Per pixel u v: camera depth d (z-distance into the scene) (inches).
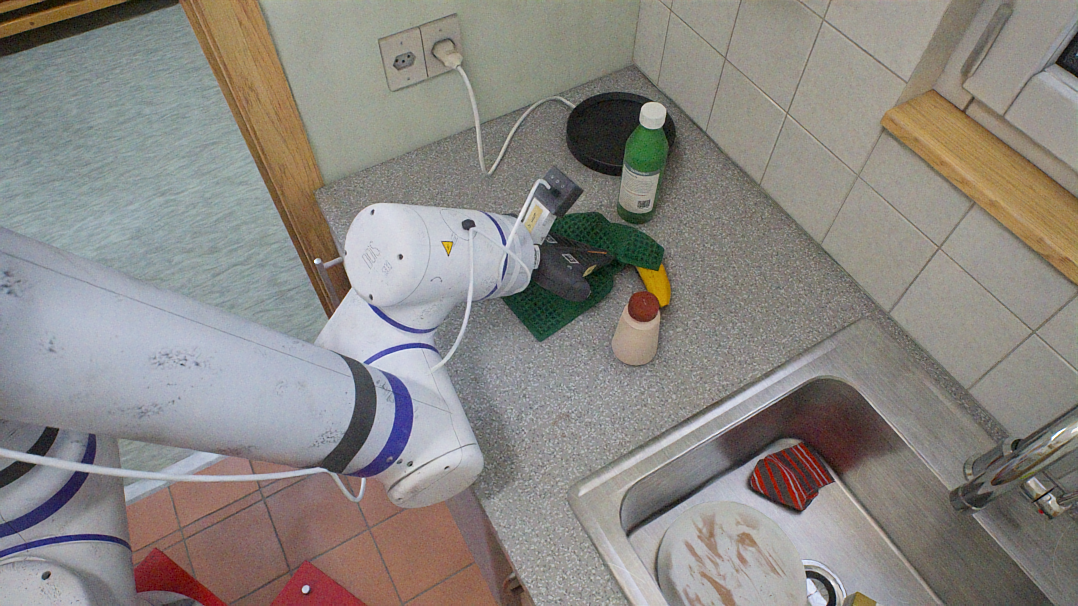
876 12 31.24
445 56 39.95
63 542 27.00
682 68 45.65
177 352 16.45
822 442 40.40
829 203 39.02
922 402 35.62
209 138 96.31
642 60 49.35
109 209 89.20
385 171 44.52
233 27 33.51
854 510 39.37
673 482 36.46
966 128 31.45
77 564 26.82
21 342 13.56
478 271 27.84
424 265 25.47
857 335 37.81
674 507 39.44
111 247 85.82
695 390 36.07
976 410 35.48
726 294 39.37
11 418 14.73
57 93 101.38
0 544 25.91
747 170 44.22
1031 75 27.89
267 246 85.96
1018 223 28.69
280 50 36.13
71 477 26.41
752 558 37.69
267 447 19.73
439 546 66.22
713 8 40.57
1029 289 30.40
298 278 83.31
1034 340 31.26
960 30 30.21
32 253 14.19
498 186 43.84
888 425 35.16
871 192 35.98
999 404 34.51
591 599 30.49
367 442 22.59
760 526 38.37
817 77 35.88
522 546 31.73
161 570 36.07
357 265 26.44
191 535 66.75
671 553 37.59
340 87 39.65
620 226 39.78
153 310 16.21
